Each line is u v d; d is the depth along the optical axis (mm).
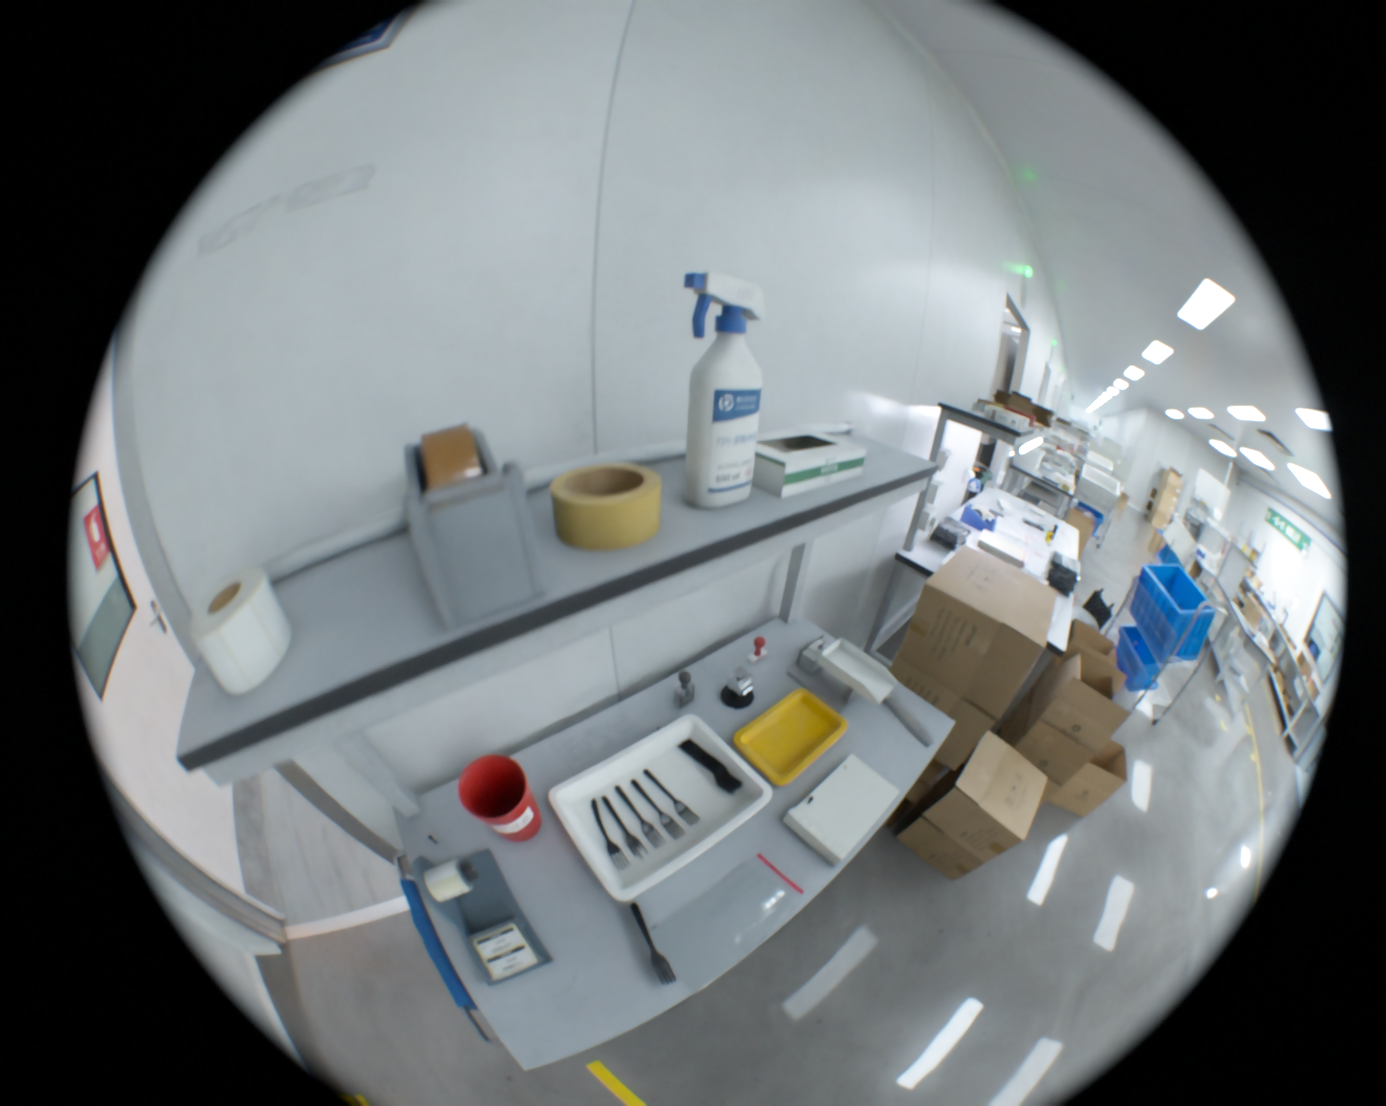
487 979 312
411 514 210
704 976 411
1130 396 6028
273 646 185
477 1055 384
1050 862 971
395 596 281
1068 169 605
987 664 882
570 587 312
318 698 182
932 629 1002
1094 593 2201
